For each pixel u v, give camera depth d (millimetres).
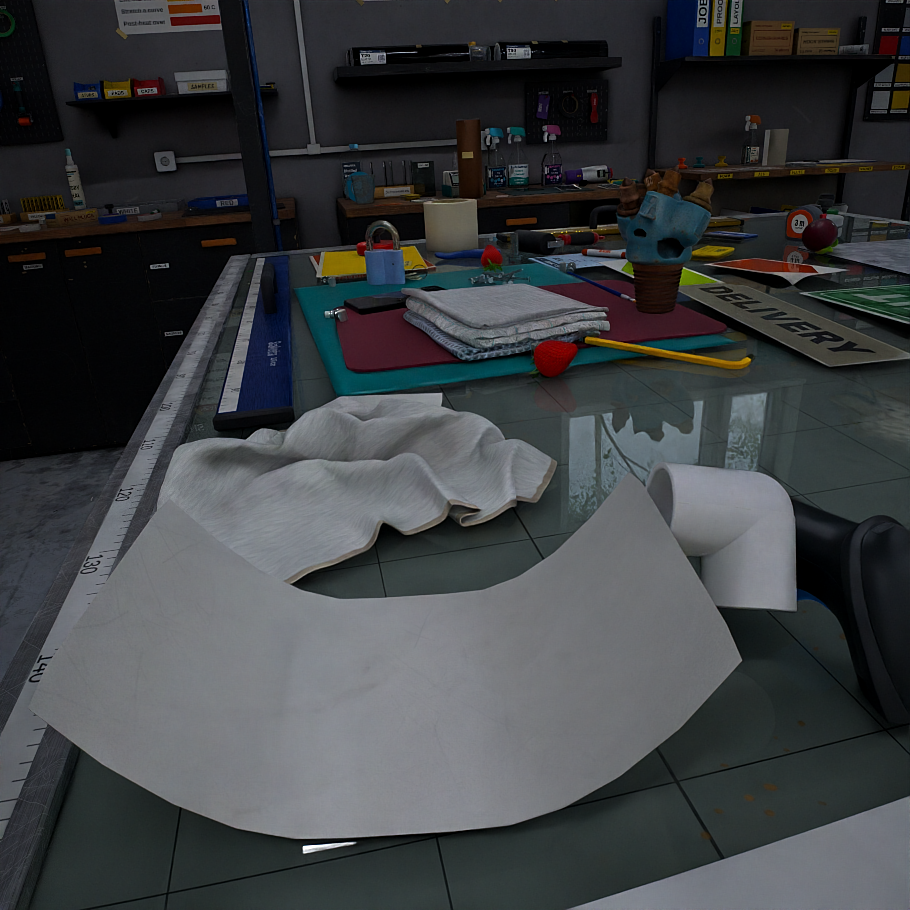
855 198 3996
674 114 3599
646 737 253
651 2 3362
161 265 2745
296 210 3409
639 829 270
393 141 3376
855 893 228
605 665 296
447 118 3385
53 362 2801
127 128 3119
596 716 280
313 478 507
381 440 515
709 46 3212
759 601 303
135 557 317
